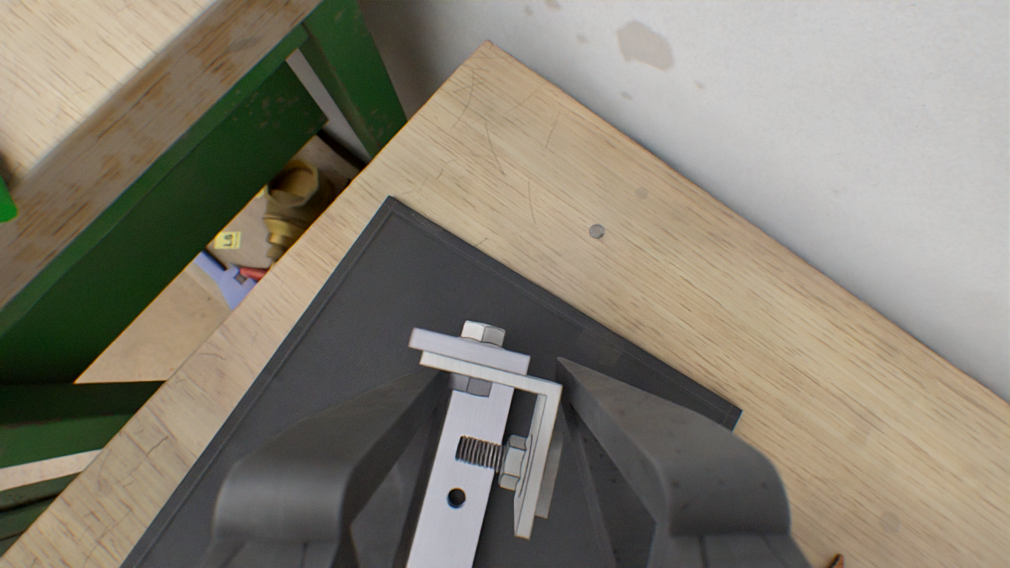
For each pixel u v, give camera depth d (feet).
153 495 0.702
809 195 0.741
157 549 0.675
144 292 1.113
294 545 0.211
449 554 0.657
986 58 0.442
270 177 1.215
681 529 0.216
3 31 0.571
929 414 0.725
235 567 0.201
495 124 0.832
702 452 0.238
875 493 0.701
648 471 0.237
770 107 0.653
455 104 0.840
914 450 0.714
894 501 0.698
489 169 0.813
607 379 0.378
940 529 0.690
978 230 0.595
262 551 0.208
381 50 1.455
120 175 0.625
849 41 0.512
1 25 0.572
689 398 0.718
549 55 0.897
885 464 0.709
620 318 0.758
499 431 0.692
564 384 0.432
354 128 1.291
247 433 0.708
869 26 0.487
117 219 0.768
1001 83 0.451
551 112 0.837
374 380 0.725
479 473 0.679
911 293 0.769
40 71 0.559
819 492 0.701
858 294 0.864
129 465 0.711
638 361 0.730
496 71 0.854
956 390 0.732
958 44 0.448
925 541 0.687
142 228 0.991
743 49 0.607
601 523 0.329
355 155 3.590
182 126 0.653
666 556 0.220
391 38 1.328
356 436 0.263
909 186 0.609
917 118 0.531
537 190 0.805
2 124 0.544
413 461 0.363
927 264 0.696
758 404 0.728
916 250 0.688
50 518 0.696
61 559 0.684
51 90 0.553
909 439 0.717
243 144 1.070
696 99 0.735
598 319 0.757
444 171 0.813
